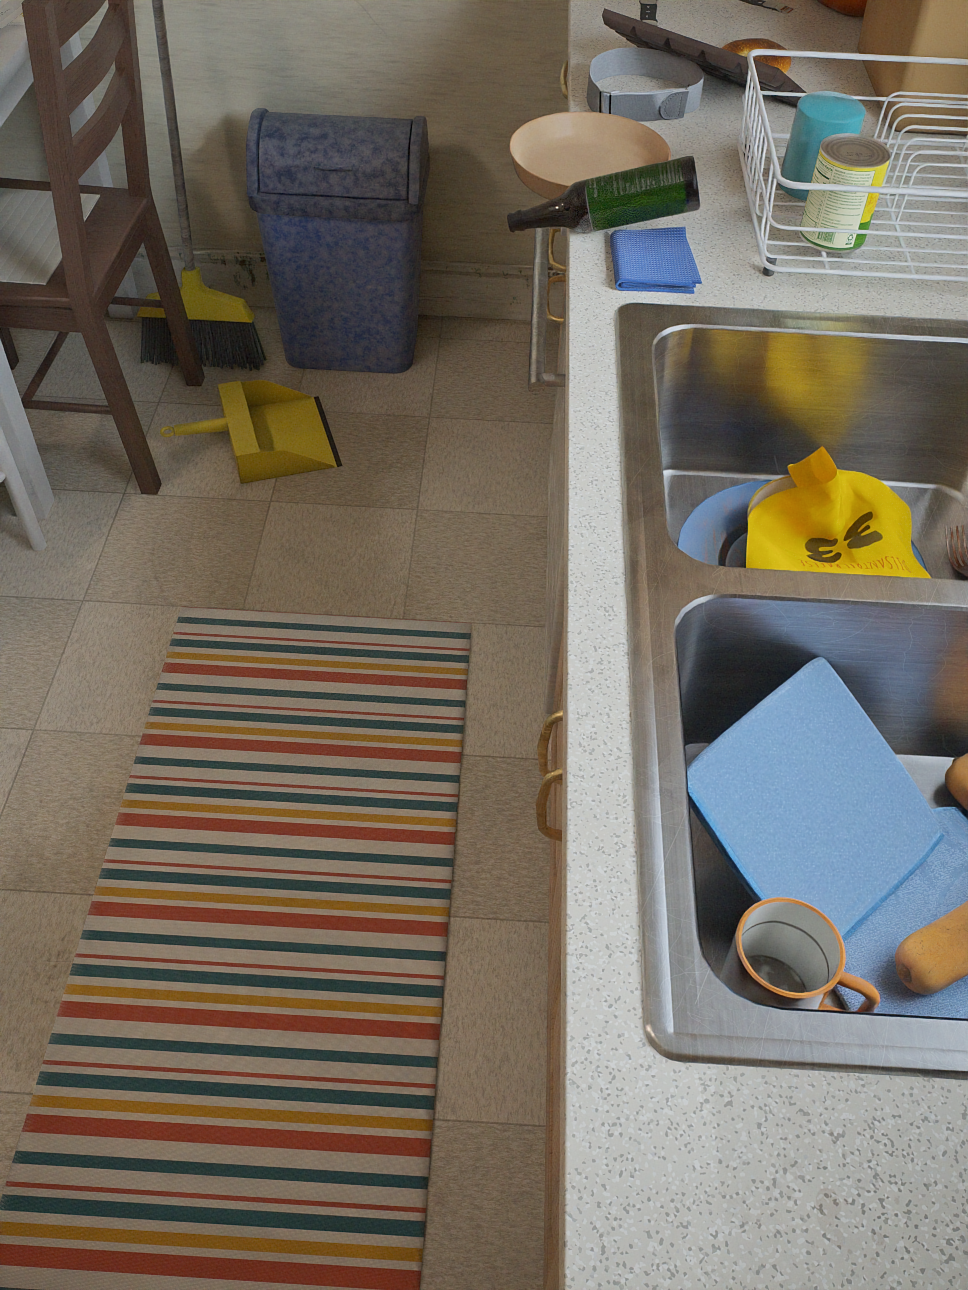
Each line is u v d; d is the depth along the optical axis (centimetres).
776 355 126.0
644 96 152.8
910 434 132.3
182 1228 147.6
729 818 94.0
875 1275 64.1
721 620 99.7
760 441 134.0
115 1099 157.9
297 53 240.5
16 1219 147.8
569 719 88.9
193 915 176.3
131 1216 148.4
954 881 100.6
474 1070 162.5
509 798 192.4
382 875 181.7
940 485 136.6
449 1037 165.5
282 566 226.4
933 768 110.0
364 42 238.1
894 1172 67.7
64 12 175.6
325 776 193.6
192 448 249.0
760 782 95.9
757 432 133.2
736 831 93.9
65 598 219.3
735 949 87.2
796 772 97.5
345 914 177.1
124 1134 155.0
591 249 133.9
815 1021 73.3
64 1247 145.8
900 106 152.5
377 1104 158.5
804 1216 66.0
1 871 181.0
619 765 86.2
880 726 108.5
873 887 97.5
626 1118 69.3
